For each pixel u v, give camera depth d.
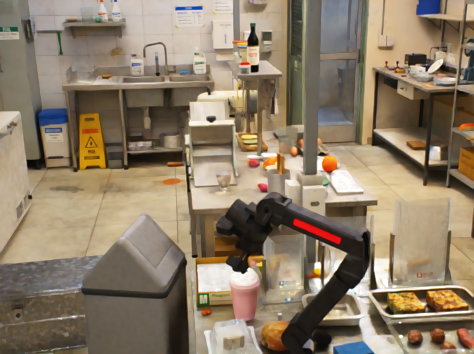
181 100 6.555
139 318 2.721
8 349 3.380
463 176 5.673
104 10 6.637
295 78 6.830
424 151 6.390
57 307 3.361
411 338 1.826
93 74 6.923
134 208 5.527
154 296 2.669
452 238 4.783
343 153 7.153
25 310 3.335
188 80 6.726
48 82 6.916
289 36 7.093
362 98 7.349
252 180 3.215
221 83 7.116
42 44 6.798
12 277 3.483
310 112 2.225
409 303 1.974
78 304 3.377
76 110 6.966
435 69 6.568
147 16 6.825
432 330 1.851
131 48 6.903
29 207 5.611
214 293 2.047
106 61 6.915
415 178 6.211
